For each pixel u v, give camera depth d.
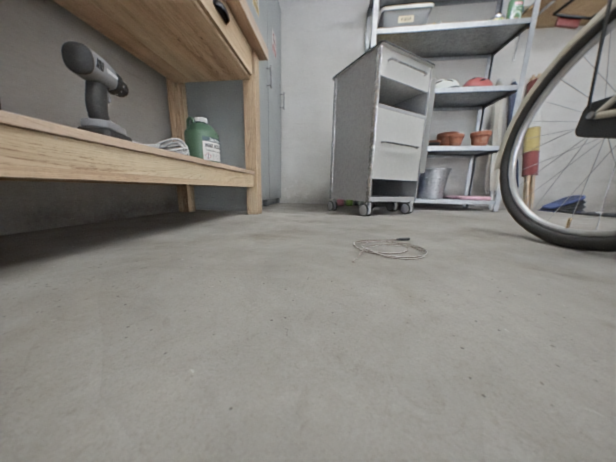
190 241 0.610
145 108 1.112
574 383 0.174
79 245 0.549
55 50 0.747
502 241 0.682
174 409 0.148
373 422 0.142
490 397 0.161
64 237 0.630
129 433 0.133
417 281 0.367
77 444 0.127
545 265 0.461
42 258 0.447
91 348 0.202
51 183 0.751
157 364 0.186
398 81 1.167
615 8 0.586
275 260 0.461
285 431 0.136
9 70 0.643
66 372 0.176
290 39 2.052
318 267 0.424
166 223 0.904
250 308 0.275
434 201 1.775
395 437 0.134
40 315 0.252
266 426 0.139
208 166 0.775
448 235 0.761
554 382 0.175
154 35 0.814
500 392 0.165
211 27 0.768
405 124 1.249
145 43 0.860
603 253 0.564
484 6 1.811
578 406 0.156
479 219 1.234
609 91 1.810
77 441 0.129
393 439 0.133
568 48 0.708
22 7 0.664
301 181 2.301
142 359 0.191
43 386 0.163
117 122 0.971
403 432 0.137
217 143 1.106
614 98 0.519
